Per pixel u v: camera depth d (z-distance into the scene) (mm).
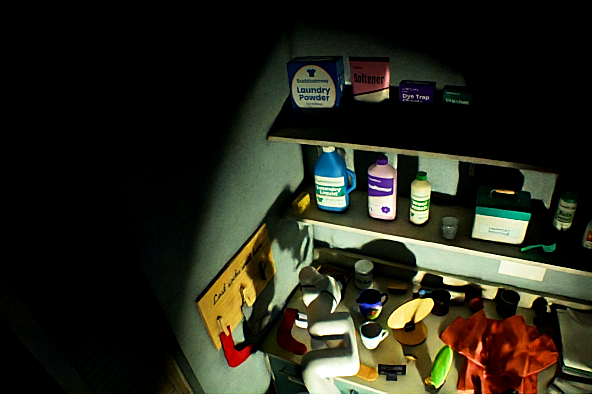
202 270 1225
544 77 1129
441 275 1737
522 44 1108
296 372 1664
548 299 1532
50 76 715
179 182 1068
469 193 1481
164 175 1012
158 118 958
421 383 1405
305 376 1083
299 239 1859
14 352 2056
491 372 1380
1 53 756
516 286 1611
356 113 1438
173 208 1063
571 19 1002
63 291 945
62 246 930
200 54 1051
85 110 768
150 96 921
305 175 1804
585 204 1279
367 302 1740
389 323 1555
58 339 960
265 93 1386
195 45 1026
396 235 1429
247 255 1427
